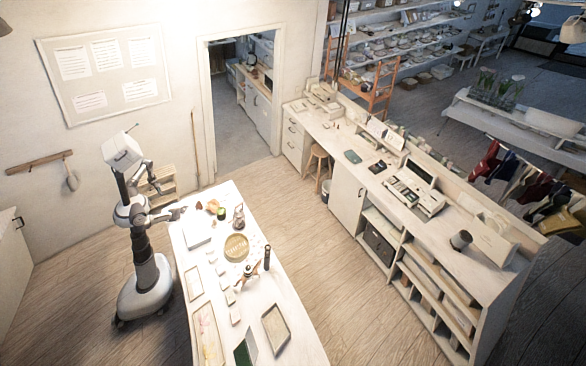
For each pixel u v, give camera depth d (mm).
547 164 4624
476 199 2612
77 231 3209
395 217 2642
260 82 4655
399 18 5568
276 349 1896
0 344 2714
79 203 3080
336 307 2817
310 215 3619
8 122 2470
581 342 3021
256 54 5477
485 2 7083
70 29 2397
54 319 2825
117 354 2615
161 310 2669
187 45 2978
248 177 4086
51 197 2907
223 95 5824
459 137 5016
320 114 3888
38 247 3074
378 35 4814
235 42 6235
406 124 5266
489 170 3028
